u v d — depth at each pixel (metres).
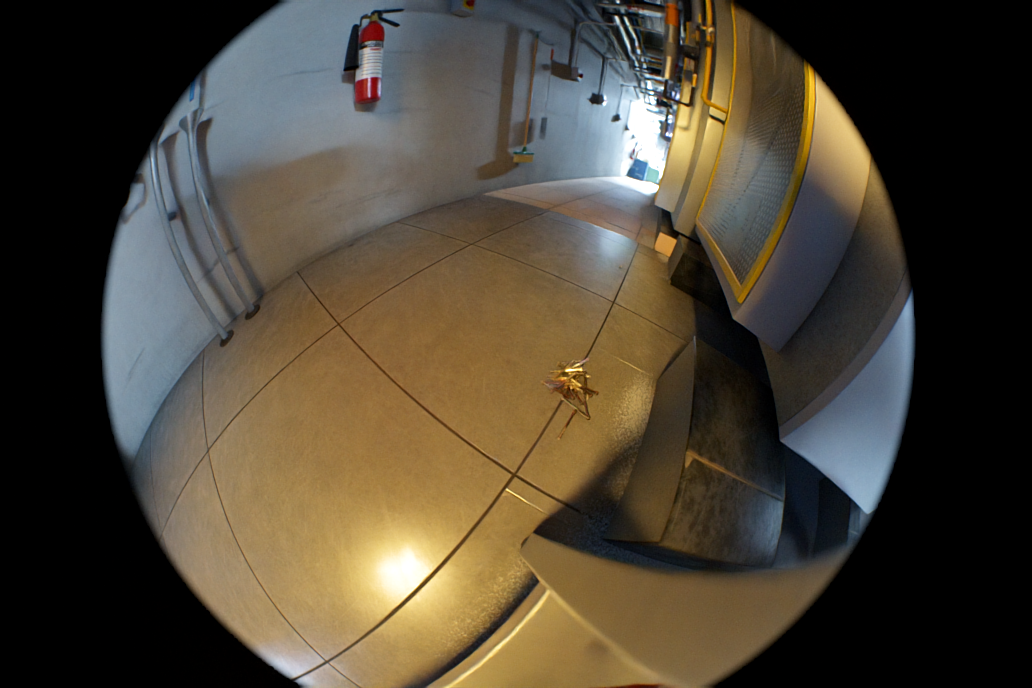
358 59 0.292
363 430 0.371
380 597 0.165
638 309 0.697
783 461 0.176
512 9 0.439
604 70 1.671
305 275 0.721
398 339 0.534
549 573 0.116
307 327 0.531
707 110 0.485
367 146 0.708
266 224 0.515
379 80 0.435
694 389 0.295
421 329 0.562
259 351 0.445
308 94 0.309
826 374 0.107
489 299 0.661
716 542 0.129
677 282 0.829
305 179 0.566
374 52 0.305
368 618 0.125
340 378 0.439
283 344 0.477
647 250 1.097
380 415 0.398
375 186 0.881
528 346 0.551
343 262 0.785
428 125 0.876
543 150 1.856
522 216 1.211
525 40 0.750
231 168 0.244
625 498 0.304
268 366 0.420
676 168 1.014
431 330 0.562
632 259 0.976
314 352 0.476
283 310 0.572
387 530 0.256
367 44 0.255
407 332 0.551
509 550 0.260
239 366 0.393
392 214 1.063
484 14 0.419
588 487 0.337
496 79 0.927
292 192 0.548
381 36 0.253
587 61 1.332
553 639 0.064
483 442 0.388
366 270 0.742
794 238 0.146
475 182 1.439
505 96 1.090
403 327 0.562
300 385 0.407
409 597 0.179
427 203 1.219
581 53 1.174
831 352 0.103
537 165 1.927
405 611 0.156
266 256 0.579
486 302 0.651
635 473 0.334
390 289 0.671
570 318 0.632
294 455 0.298
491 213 1.213
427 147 0.972
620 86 2.322
